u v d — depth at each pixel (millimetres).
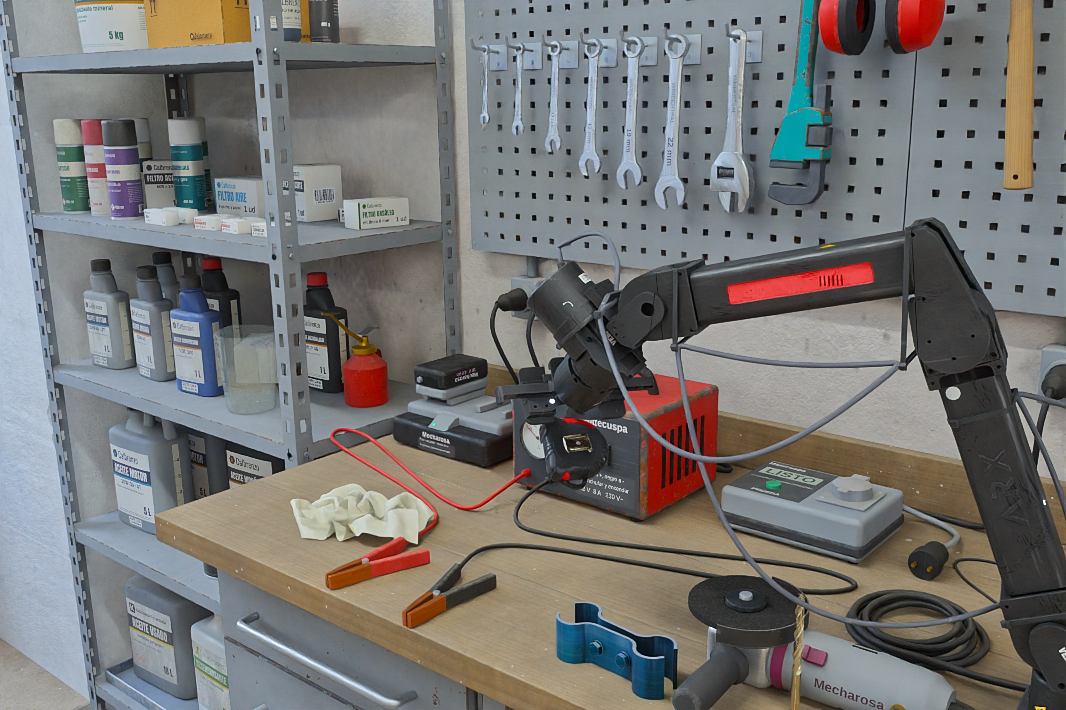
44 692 2678
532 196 1834
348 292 2239
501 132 1812
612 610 1197
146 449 2295
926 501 1458
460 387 1766
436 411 1741
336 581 1253
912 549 1343
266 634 1414
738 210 1495
